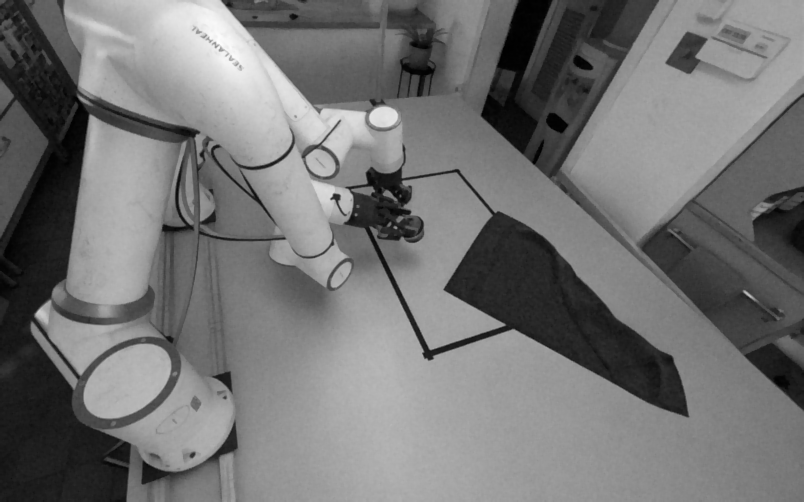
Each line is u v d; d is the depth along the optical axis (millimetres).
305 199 453
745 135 889
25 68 2027
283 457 574
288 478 555
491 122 2380
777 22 789
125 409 389
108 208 391
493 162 1271
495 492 573
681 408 702
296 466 567
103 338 443
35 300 1565
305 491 546
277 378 660
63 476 1154
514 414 662
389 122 687
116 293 442
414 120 1426
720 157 938
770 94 823
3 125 1723
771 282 949
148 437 425
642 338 785
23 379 1339
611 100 1180
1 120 1717
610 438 651
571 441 640
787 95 811
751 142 933
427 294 832
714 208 1038
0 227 1571
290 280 817
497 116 2354
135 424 387
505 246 969
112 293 439
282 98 584
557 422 661
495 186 1168
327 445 593
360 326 754
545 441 635
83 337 439
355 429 614
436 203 1072
